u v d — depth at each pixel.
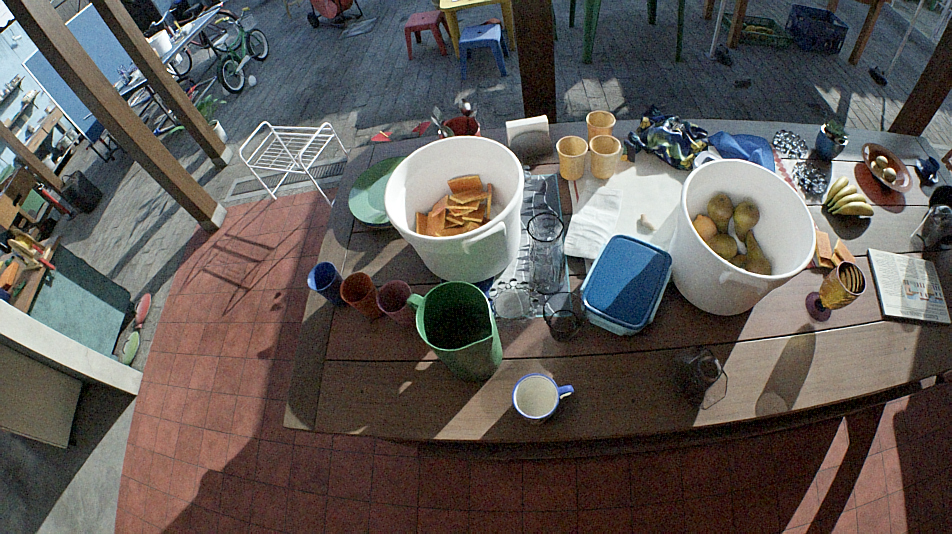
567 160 0.934
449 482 1.355
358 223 1.053
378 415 0.773
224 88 3.334
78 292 1.630
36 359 1.400
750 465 1.176
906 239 0.735
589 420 0.704
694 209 0.804
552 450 0.962
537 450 0.969
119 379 1.636
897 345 0.616
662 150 0.967
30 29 0.829
